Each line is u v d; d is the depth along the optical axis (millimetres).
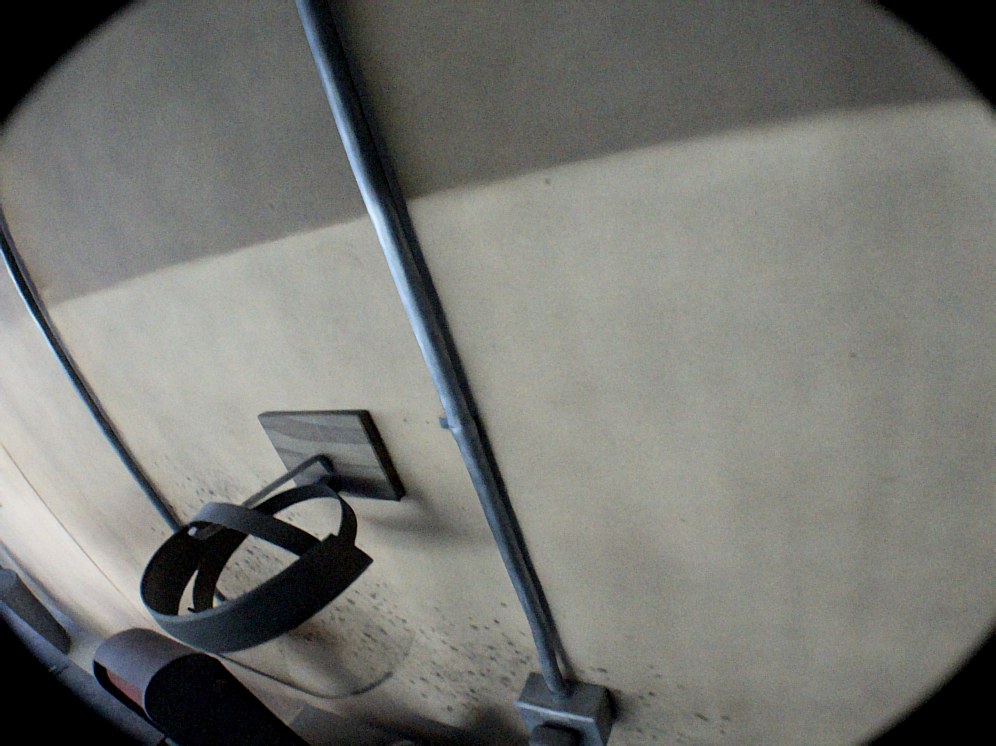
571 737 605
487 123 345
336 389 541
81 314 675
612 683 641
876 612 428
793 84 267
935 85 236
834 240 302
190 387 649
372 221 394
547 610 603
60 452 994
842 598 434
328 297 480
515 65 318
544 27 299
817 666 490
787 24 251
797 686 518
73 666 1095
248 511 449
